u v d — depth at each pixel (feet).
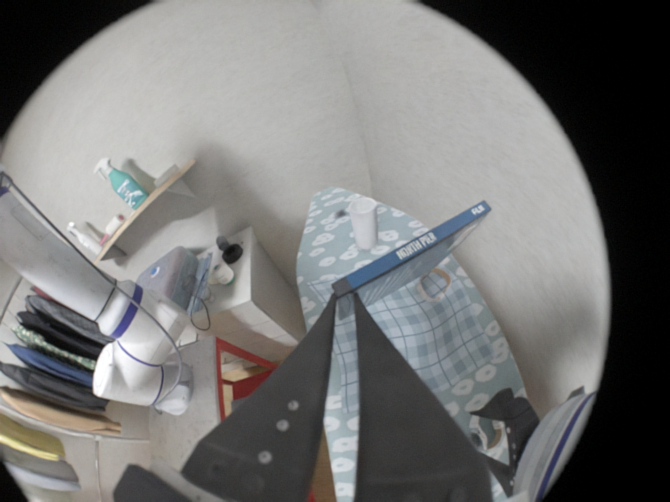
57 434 1.580
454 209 1.006
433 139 0.824
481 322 0.786
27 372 1.044
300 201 2.593
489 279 0.871
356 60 0.836
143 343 1.274
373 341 0.243
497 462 0.285
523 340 0.598
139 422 3.810
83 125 0.891
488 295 0.917
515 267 0.602
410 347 0.941
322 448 2.978
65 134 0.811
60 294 0.717
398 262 0.370
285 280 3.912
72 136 0.906
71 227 1.669
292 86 1.295
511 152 0.320
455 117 0.522
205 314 2.164
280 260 3.573
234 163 2.003
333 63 1.045
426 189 1.238
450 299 0.946
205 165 1.948
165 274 2.246
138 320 1.184
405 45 0.343
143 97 1.014
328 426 0.917
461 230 0.345
